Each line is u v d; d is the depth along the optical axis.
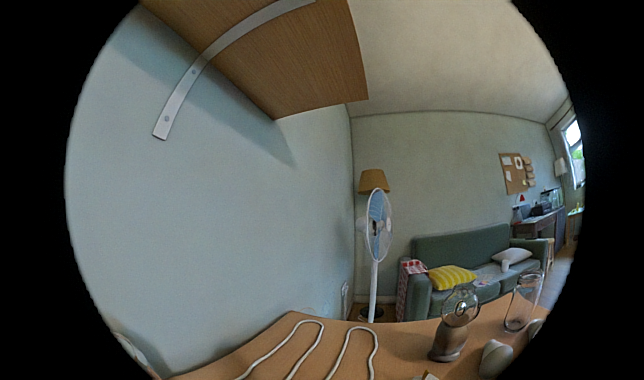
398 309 1.011
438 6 0.420
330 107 1.062
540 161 0.802
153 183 0.122
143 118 0.097
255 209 0.320
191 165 0.183
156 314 0.068
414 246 1.306
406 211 1.590
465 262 1.020
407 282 0.871
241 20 0.125
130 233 0.079
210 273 0.186
